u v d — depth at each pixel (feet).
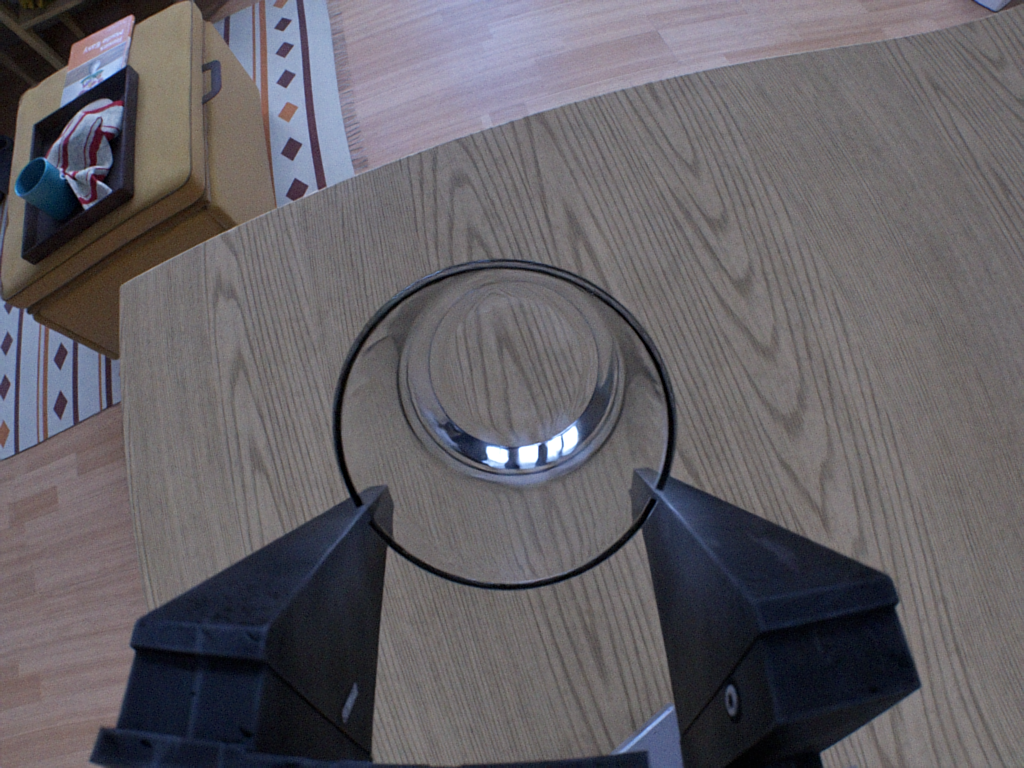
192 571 1.155
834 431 1.048
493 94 4.385
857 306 1.104
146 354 1.322
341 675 0.373
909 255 1.114
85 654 3.638
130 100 3.005
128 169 2.828
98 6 6.030
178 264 1.380
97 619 3.700
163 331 1.331
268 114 4.703
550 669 1.012
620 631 1.013
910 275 1.103
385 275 1.271
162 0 5.765
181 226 3.118
